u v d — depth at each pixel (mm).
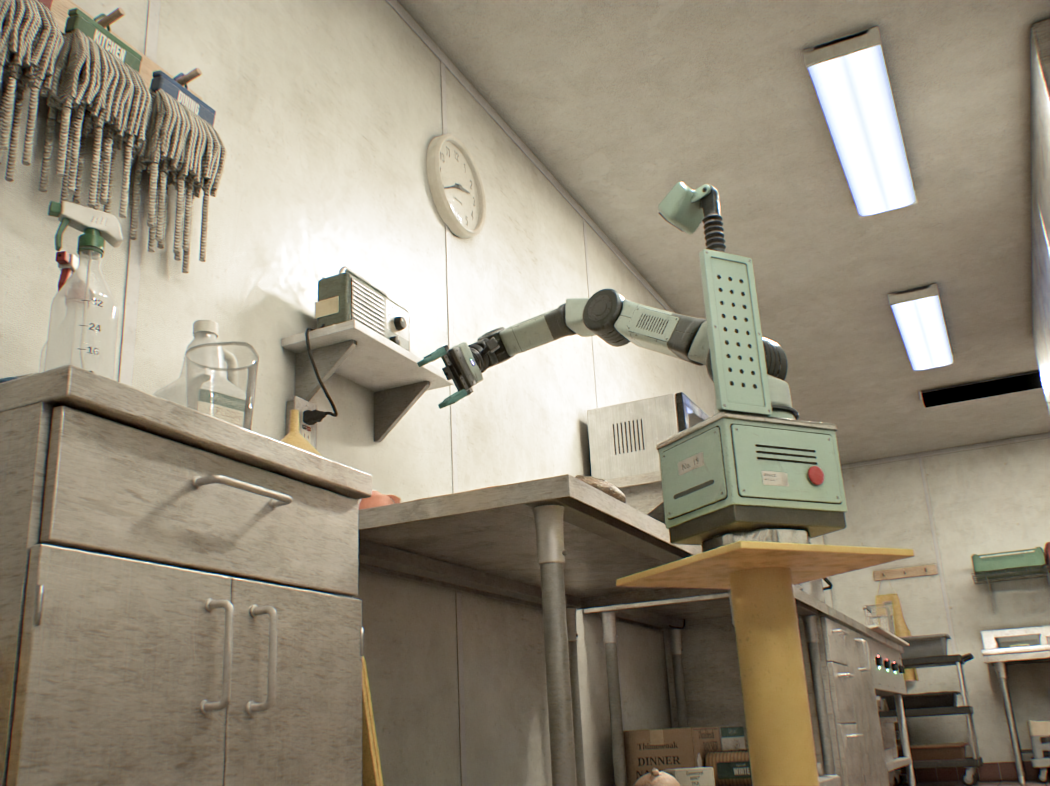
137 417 1282
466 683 2772
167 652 1283
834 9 3271
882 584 8510
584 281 4275
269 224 2332
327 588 1607
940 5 3279
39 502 1175
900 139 3914
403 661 2510
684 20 3283
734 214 4524
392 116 2974
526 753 3020
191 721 1298
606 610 3566
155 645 1267
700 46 3411
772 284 5252
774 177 4241
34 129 1655
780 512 1721
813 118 3847
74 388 1199
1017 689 7882
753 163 4128
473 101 3542
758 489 1705
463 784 2657
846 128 3806
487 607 2962
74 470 1202
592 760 3452
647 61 3472
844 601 8606
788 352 6205
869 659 4774
